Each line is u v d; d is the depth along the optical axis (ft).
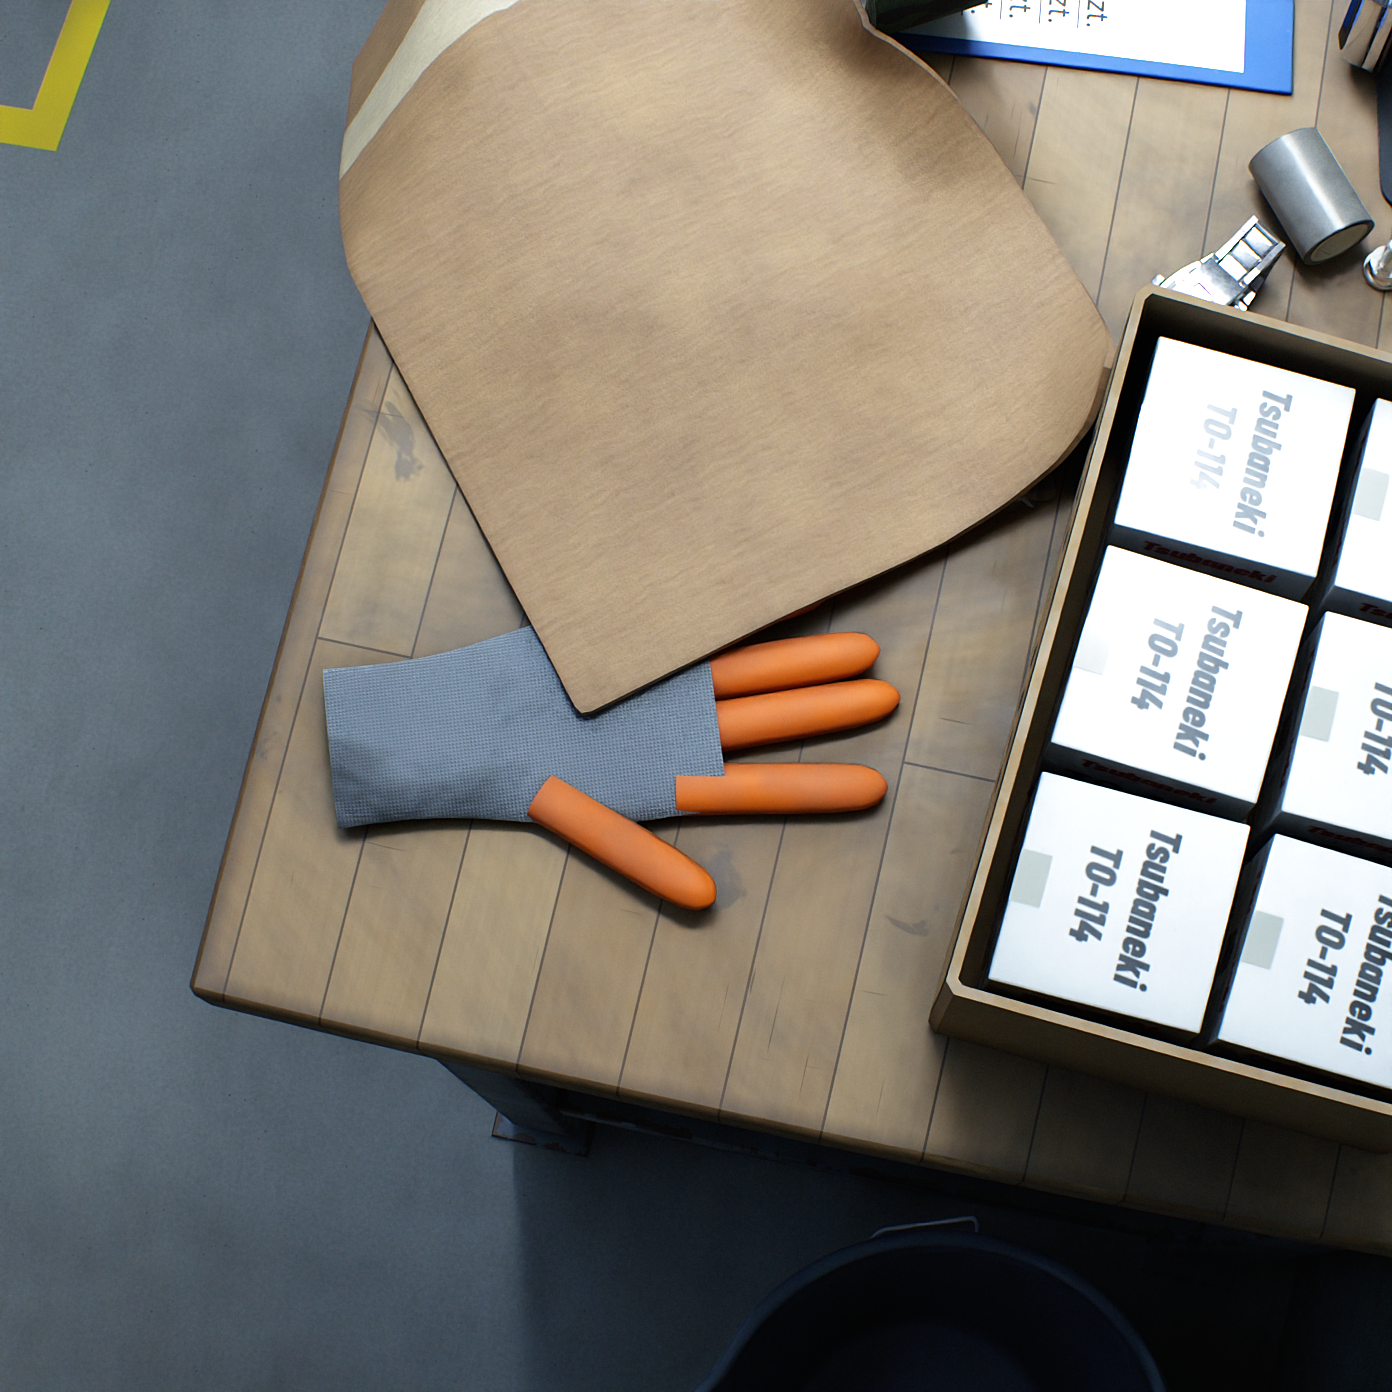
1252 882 3.249
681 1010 3.473
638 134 3.740
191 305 6.861
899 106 3.701
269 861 3.536
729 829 3.533
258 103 7.009
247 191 6.942
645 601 3.558
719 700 3.578
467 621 3.614
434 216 3.740
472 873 3.526
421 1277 6.214
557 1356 6.159
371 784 3.509
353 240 3.796
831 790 3.495
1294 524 3.273
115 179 6.963
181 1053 6.363
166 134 6.994
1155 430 3.307
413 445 3.680
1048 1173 3.407
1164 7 3.820
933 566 3.618
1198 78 3.789
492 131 3.752
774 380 3.632
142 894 6.466
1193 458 3.298
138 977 6.413
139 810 6.520
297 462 6.741
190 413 6.784
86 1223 6.259
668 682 3.533
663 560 3.579
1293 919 3.147
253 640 6.624
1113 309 3.708
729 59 3.793
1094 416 3.497
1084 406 3.516
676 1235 6.228
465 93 3.780
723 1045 3.460
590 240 3.683
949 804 3.535
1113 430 3.649
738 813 3.511
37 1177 6.290
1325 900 3.152
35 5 7.115
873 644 3.543
